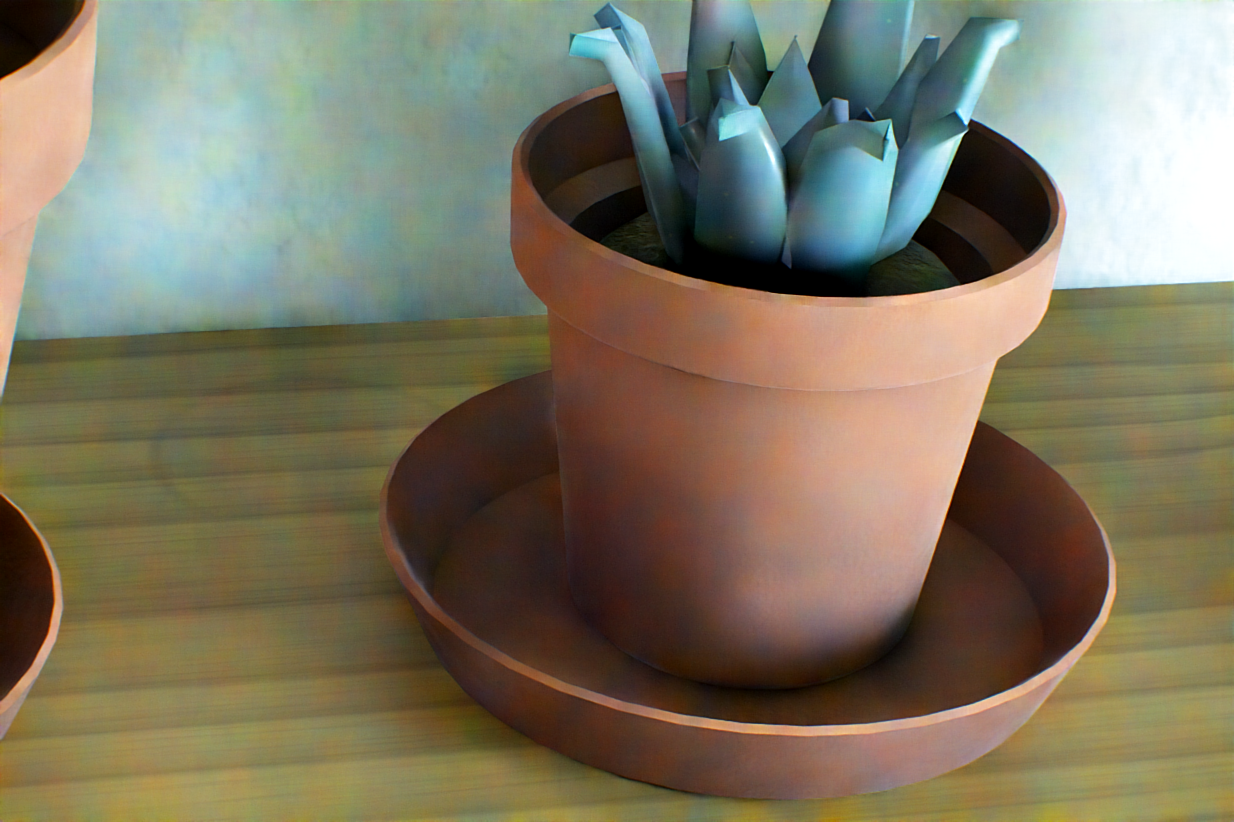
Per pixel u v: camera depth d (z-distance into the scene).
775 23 0.748
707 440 0.592
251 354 0.738
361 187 0.741
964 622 0.654
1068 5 0.766
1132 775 0.621
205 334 0.744
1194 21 0.777
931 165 0.584
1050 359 0.767
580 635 0.639
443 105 0.737
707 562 0.608
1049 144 0.782
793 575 0.608
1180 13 0.774
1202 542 0.699
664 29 0.742
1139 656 0.658
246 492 0.685
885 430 0.593
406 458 0.657
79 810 0.585
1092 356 0.770
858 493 0.600
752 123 0.566
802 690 0.628
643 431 0.598
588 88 0.744
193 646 0.634
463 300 0.761
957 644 0.647
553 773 0.607
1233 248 0.810
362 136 0.735
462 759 0.608
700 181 0.584
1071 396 0.752
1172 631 0.667
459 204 0.749
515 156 0.610
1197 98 0.787
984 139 0.637
